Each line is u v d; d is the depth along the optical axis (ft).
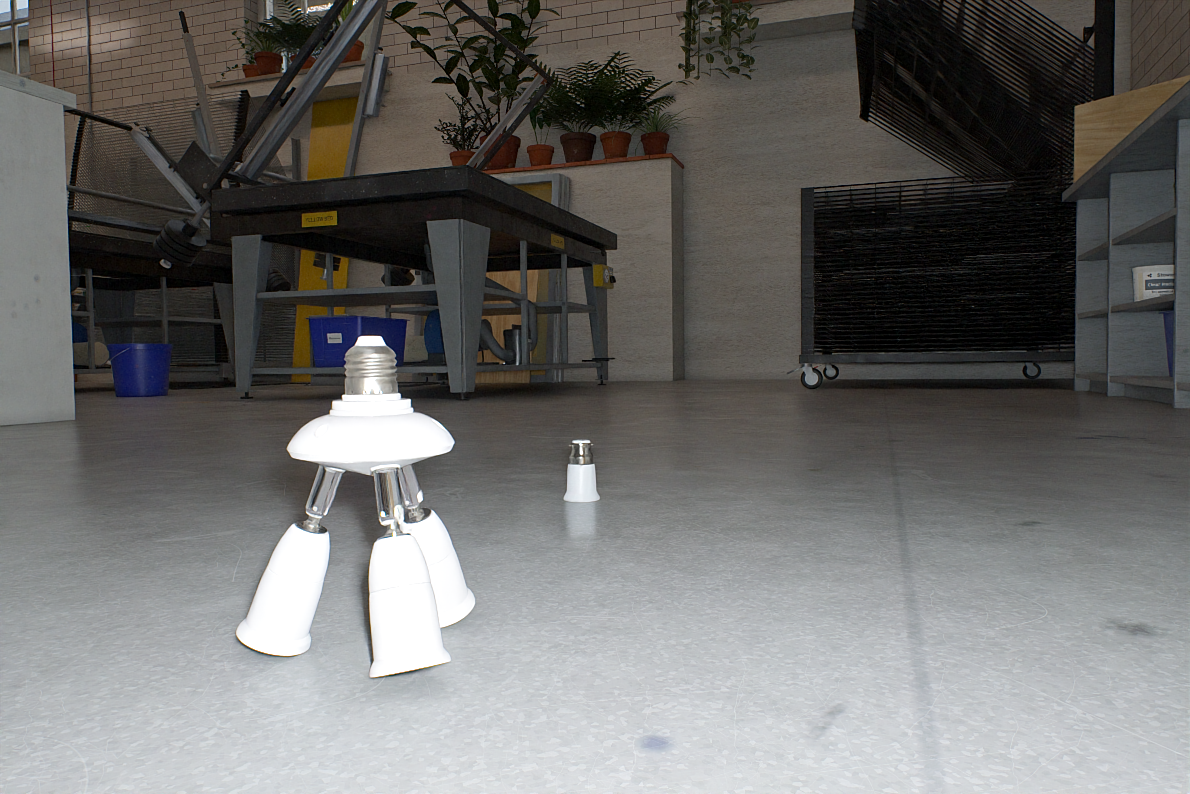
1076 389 10.872
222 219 11.609
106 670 1.319
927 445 4.473
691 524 2.423
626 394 11.413
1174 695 1.173
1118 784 0.933
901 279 12.766
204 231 21.221
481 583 1.808
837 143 17.700
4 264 6.833
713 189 18.611
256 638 1.343
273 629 1.346
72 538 2.332
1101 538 2.174
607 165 18.205
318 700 1.192
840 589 1.727
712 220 18.648
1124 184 9.186
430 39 20.775
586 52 19.449
